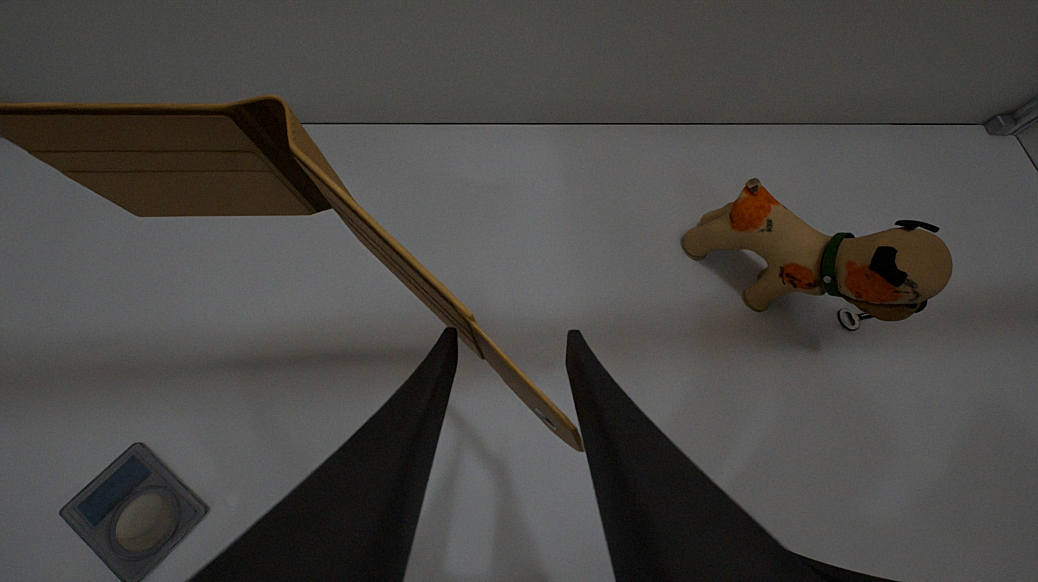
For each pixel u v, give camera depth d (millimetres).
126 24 357
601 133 505
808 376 417
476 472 357
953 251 490
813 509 372
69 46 369
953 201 518
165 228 410
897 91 505
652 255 450
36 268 385
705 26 405
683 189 486
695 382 404
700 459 378
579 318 417
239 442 349
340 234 425
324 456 351
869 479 386
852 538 366
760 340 426
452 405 375
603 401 85
